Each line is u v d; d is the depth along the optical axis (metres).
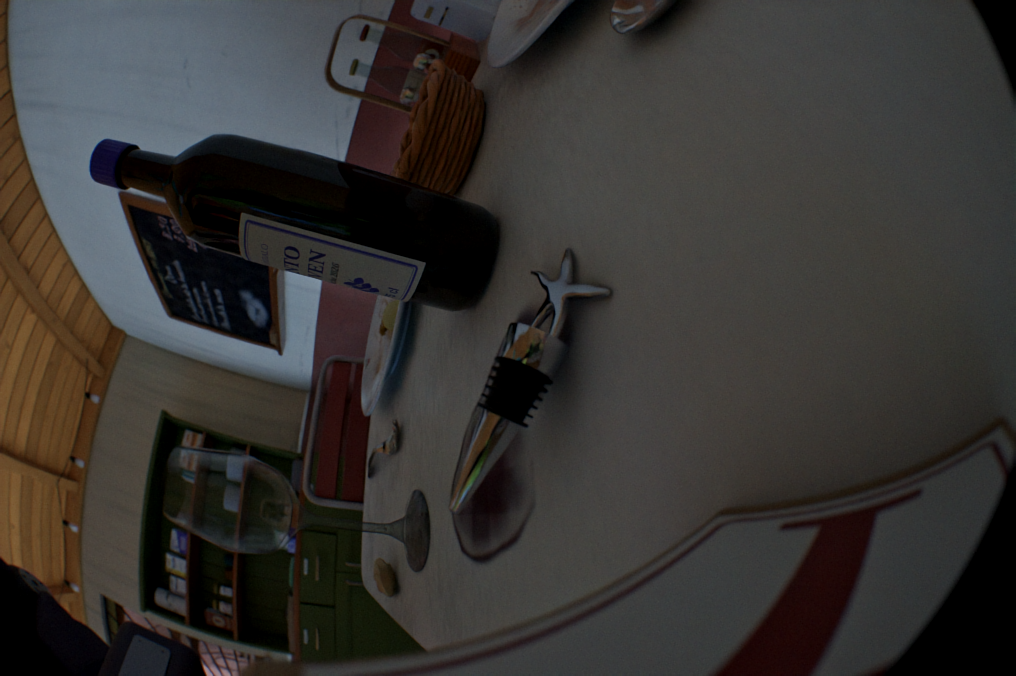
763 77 0.066
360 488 0.799
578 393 0.117
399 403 0.366
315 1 0.521
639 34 0.124
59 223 0.839
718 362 0.071
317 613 1.042
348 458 0.848
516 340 0.121
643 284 0.102
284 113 0.717
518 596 0.103
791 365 0.053
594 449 0.101
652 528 0.070
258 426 1.849
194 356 1.814
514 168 0.227
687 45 0.096
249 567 1.284
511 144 0.244
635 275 0.107
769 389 0.056
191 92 0.618
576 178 0.153
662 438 0.079
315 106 0.714
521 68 0.269
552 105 0.195
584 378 0.117
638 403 0.091
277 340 1.408
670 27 0.105
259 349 1.673
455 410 0.216
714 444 0.065
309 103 0.706
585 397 0.113
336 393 0.972
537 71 0.232
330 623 1.032
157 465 1.232
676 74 0.101
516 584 0.108
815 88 0.051
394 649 1.049
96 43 0.397
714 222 0.081
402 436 0.323
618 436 0.094
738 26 0.073
